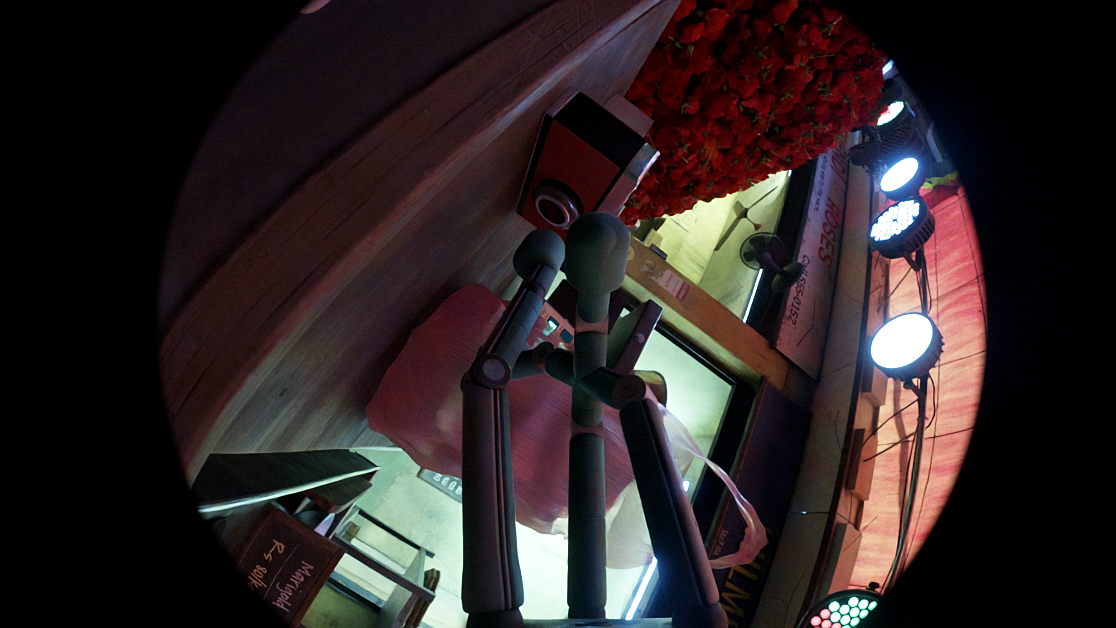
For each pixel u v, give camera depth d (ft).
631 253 5.942
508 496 0.340
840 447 4.999
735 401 6.424
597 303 0.445
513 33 0.218
